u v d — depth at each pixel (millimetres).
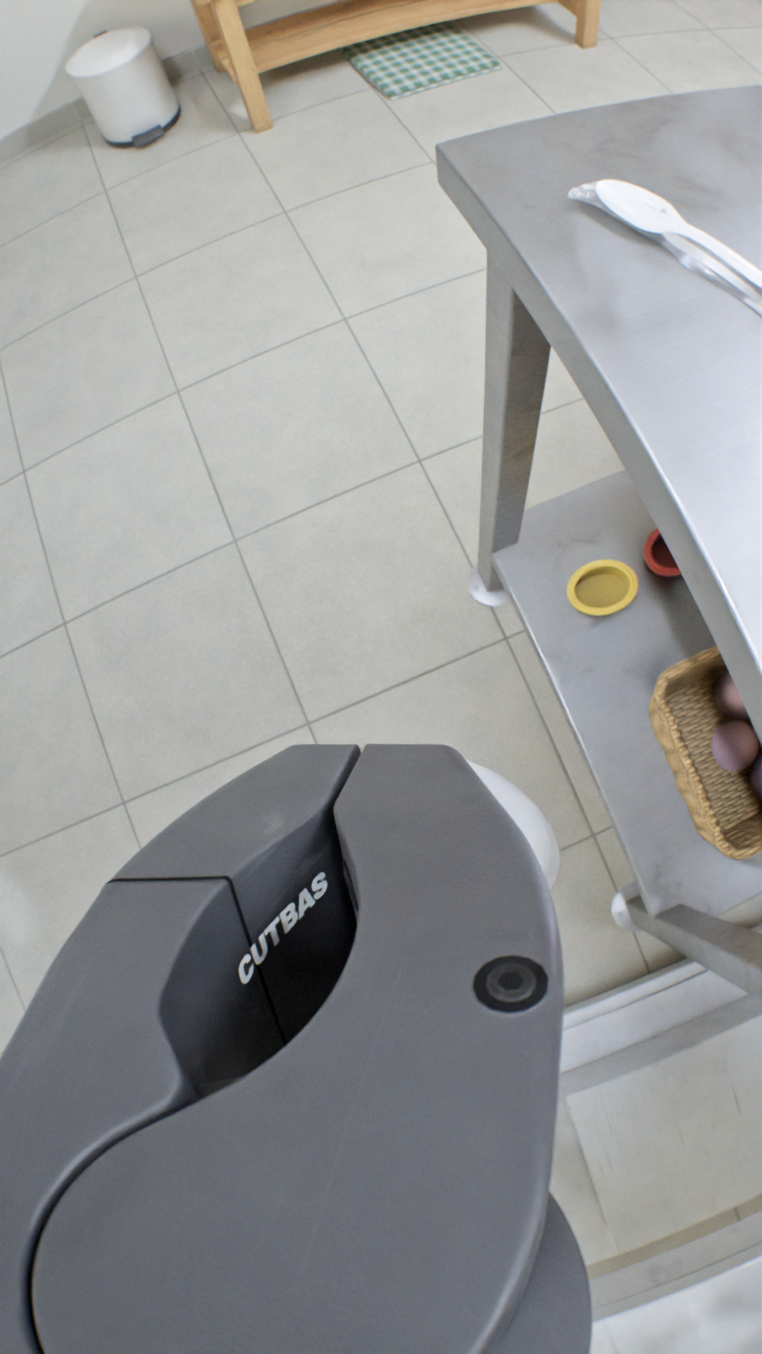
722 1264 333
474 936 91
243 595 1301
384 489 1303
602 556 1025
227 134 1488
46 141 1564
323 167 1438
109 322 1425
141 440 1369
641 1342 320
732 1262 331
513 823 114
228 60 1370
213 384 1371
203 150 1486
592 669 1005
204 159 1480
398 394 1329
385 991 85
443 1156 67
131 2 1262
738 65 1403
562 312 379
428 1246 59
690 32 1436
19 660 1330
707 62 1411
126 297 1431
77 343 1425
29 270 1480
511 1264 56
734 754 909
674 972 1009
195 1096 81
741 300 370
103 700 1300
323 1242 60
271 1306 55
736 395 362
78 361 1417
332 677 1264
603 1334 324
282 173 1446
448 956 89
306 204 1423
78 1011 86
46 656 1325
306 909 125
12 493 1386
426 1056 77
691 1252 363
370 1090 75
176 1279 57
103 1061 80
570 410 1292
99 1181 66
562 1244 67
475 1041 78
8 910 1264
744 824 931
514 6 1345
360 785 128
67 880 1261
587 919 1166
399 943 92
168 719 1283
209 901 102
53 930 1250
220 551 1317
